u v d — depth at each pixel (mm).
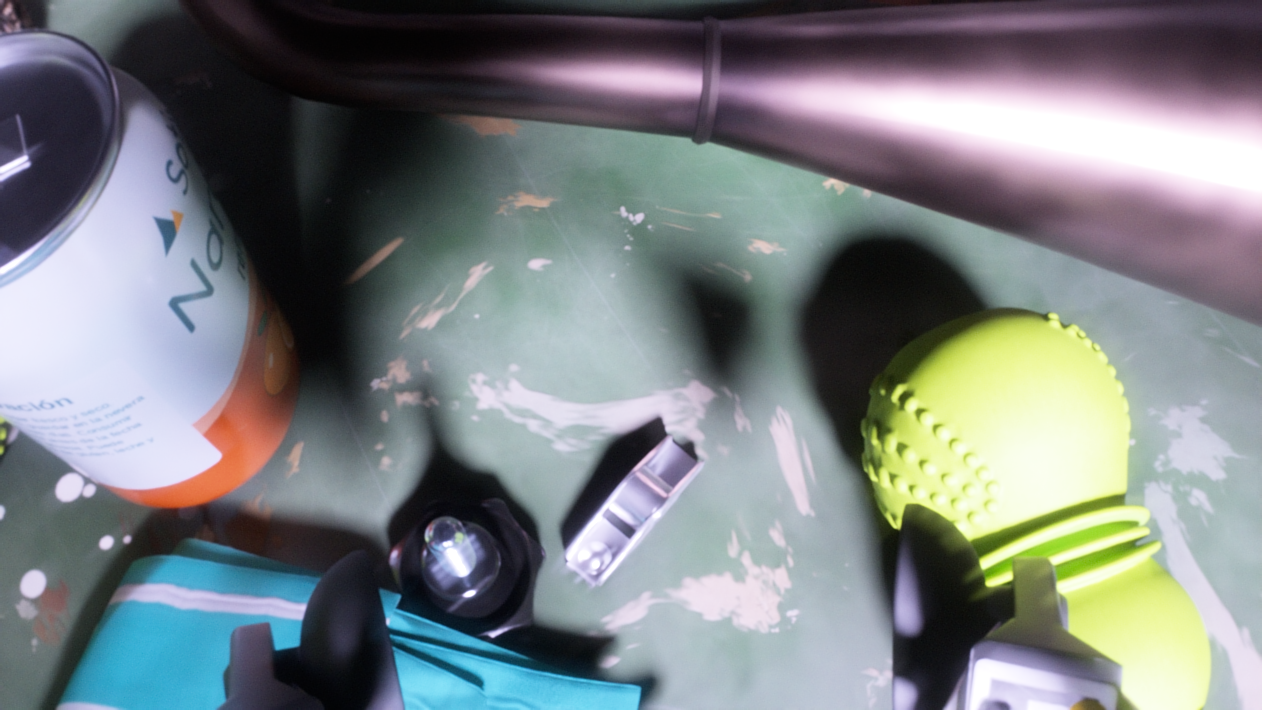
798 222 274
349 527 228
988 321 201
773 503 238
